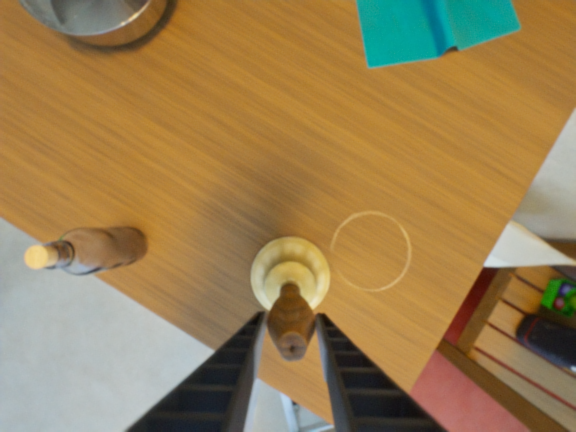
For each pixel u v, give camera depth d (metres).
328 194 0.267
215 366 0.083
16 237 1.130
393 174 0.268
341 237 0.266
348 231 0.266
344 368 0.083
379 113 0.270
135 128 0.271
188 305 0.265
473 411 1.098
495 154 0.268
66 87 0.272
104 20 0.262
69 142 0.270
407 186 0.267
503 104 0.269
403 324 0.263
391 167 0.268
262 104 0.271
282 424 1.100
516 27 0.271
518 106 0.269
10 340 1.117
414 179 0.268
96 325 1.117
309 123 0.270
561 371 0.886
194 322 0.264
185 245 0.267
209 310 0.264
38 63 0.273
